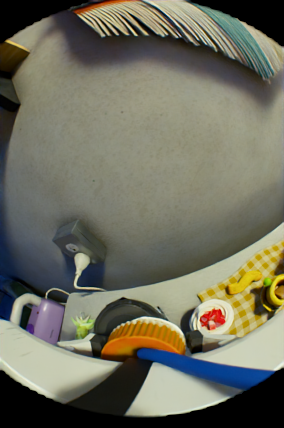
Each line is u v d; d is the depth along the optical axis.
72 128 0.162
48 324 0.164
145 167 0.211
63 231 0.249
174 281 0.218
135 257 0.357
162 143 0.189
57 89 0.113
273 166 0.204
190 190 0.241
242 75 0.086
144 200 0.249
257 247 0.176
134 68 0.109
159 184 0.231
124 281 0.460
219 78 0.107
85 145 0.182
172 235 0.310
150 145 0.190
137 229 0.291
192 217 0.281
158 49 0.081
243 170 0.215
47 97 0.117
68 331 0.168
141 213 0.266
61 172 0.204
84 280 0.461
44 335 0.130
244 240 0.369
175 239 0.320
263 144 0.175
